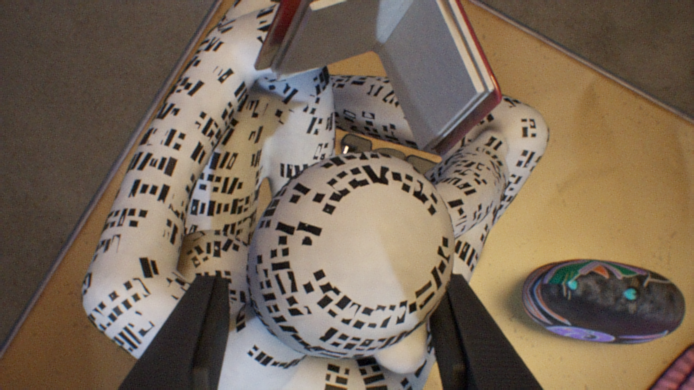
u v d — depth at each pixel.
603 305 0.403
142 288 0.177
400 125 0.238
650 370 0.495
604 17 1.278
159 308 0.177
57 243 1.254
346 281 0.137
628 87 0.514
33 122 1.273
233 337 0.171
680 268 0.501
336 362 0.183
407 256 0.138
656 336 0.448
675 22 1.276
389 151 0.501
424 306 0.143
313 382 0.181
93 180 1.262
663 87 1.266
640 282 0.411
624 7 1.279
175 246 0.187
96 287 0.178
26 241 1.254
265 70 0.209
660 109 0.511
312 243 0.138
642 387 0.494
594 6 1.280
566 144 0.510
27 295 1.246
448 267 0.144
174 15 1.287
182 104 0.199
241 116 0.225
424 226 0.140
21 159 1.267
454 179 0.188
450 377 0.144
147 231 0.183
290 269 0.140
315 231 0.138
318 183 0.142
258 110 0.227
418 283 0.139
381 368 0.185
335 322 0.140
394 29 0.187
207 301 0.161
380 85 0.244
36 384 0.499
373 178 0.141
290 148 0.234
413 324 0.144
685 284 0.500
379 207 0.138
